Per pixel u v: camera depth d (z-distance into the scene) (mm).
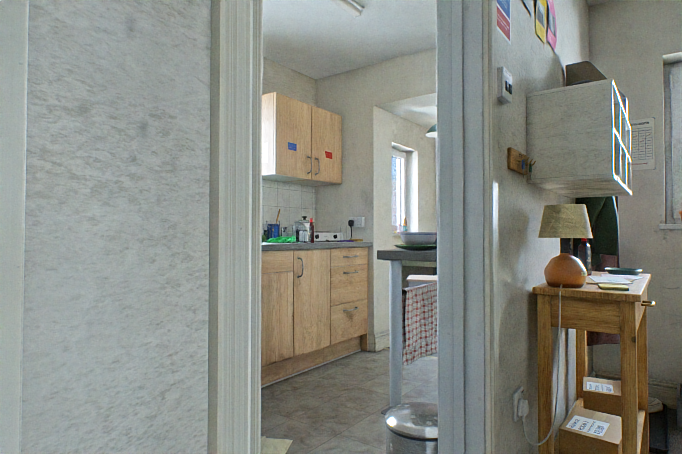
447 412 1196
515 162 1351
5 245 308
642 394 1912
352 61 3665
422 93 3443
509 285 1332
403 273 5391
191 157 449
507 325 1311
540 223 1663
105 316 379
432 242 1759
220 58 460
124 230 393
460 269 1170
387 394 2693
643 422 1787
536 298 1598
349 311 3480
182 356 438
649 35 2584
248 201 487
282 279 2883
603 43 2722
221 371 453
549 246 1782
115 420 385
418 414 1443
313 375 3053
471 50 1176
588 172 1397
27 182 334
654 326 2543
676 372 2480
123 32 395
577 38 2410
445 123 1215
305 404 2534
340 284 3389
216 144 461
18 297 314
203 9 463
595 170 1385
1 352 306
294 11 2842
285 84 3767
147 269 410
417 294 1901
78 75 364
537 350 1600
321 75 3990
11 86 313
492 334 1154
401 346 1767
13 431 311
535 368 1574
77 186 362
